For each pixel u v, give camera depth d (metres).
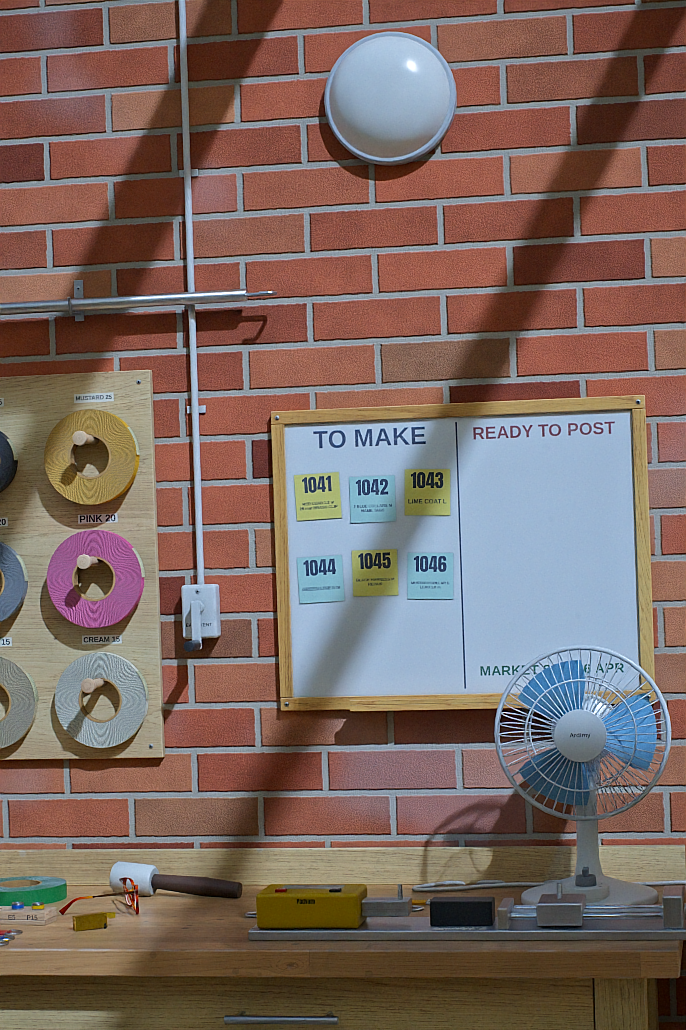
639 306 3.435
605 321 3.444
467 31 3.485
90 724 3.561
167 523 3.576
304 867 3.510
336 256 3.524
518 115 3.470
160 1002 3.050
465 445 3.476
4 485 3.577
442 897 3.055
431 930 2.994
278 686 3.541
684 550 3.421
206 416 3.564
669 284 3.426
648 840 3.431
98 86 3.598
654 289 3.430
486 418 3.470
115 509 3.576
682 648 3.422
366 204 3.515
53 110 3.613
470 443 3.475
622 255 3.440
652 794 3.430
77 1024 3.072
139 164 3.585
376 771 3.512
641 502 3.419
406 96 3.423
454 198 3.489
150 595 3.565
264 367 3.546
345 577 3.512
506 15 3.474
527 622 3.458
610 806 3.442
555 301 3.459
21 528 3.605
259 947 2.984
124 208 3.590
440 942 2.976
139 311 3.585
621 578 3.431
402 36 3.480
